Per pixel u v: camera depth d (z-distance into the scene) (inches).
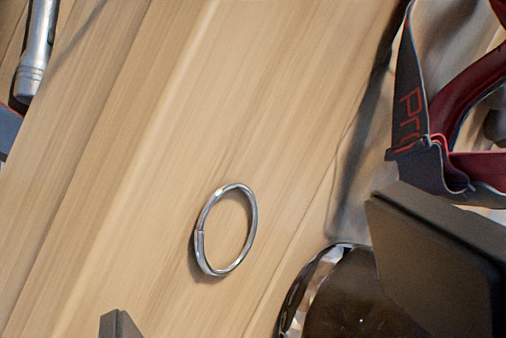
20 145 9.15
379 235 3.48
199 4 4.27
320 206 6.92
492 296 2.34
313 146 6.15
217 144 4.92
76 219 4.90
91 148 5.12
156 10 4.89
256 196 5.75
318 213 6.96
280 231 6.46
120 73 5.11
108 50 7.22
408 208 2.97
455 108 8.28
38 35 17.84
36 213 7.53
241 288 6.38
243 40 4.57
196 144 4.71
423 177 6.36
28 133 8.99
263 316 7.12
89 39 7.97
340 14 5.41
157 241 4.91
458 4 7.24
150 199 4.60
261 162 5.54
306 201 6.59
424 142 5.98
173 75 4.28
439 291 2.90
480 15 7.93
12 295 7.30
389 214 3.12
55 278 4.87
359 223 8.07
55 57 9.08
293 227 6.64
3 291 7.63
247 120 5.08
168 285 5.32
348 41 5.72
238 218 5.69
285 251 6.91
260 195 5.80
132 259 4.77
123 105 4.83
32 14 17.87
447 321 2.98
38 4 17.61
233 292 6.29
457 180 6.34
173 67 4.29
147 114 4.40
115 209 4.41
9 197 8.75
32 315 5.03
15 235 7.95
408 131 6.30
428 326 3.34
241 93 4.85
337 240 7.76
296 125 5.71
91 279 4.51
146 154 4.35
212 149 4.90
